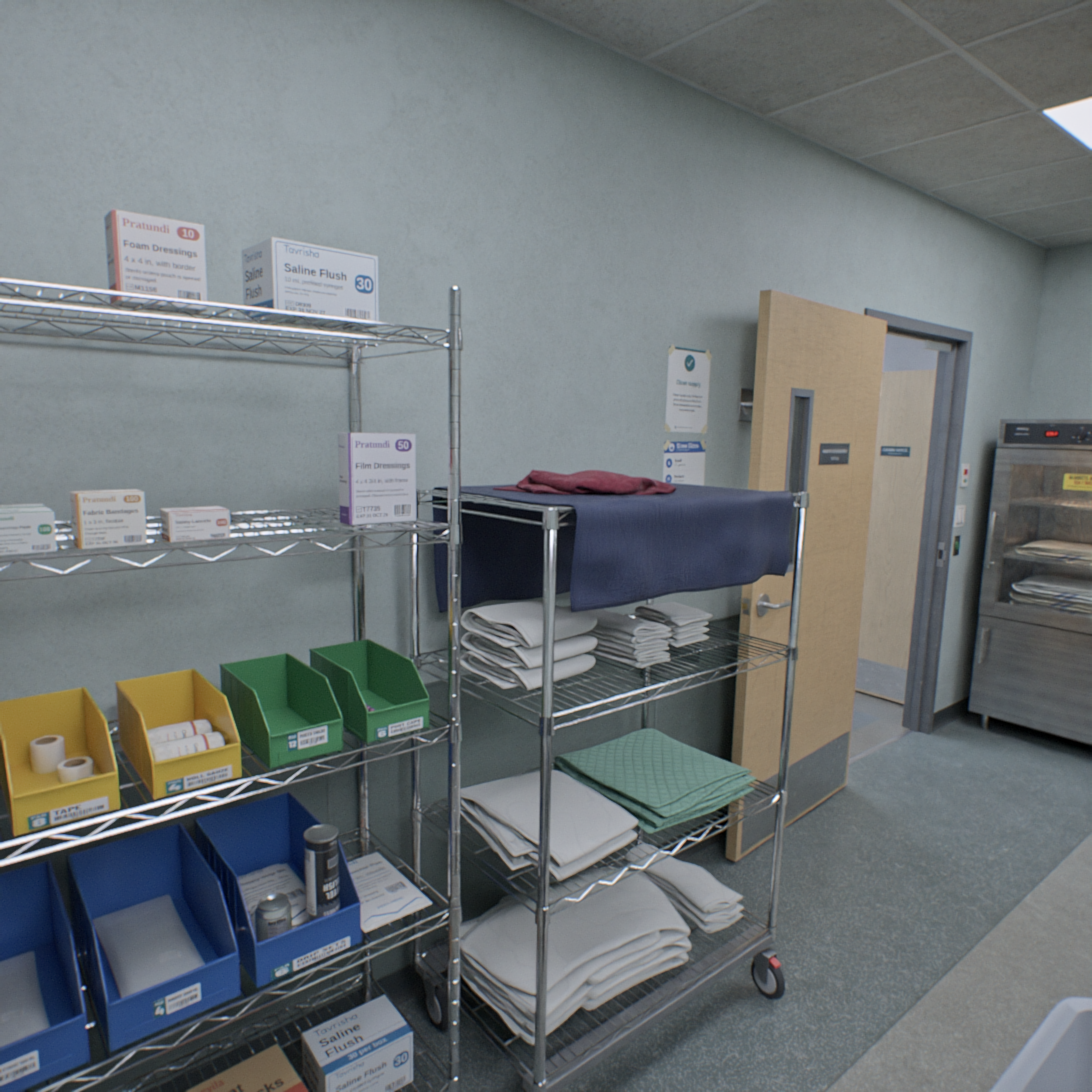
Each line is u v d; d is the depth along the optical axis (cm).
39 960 147.3
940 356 399.2
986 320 401.7
